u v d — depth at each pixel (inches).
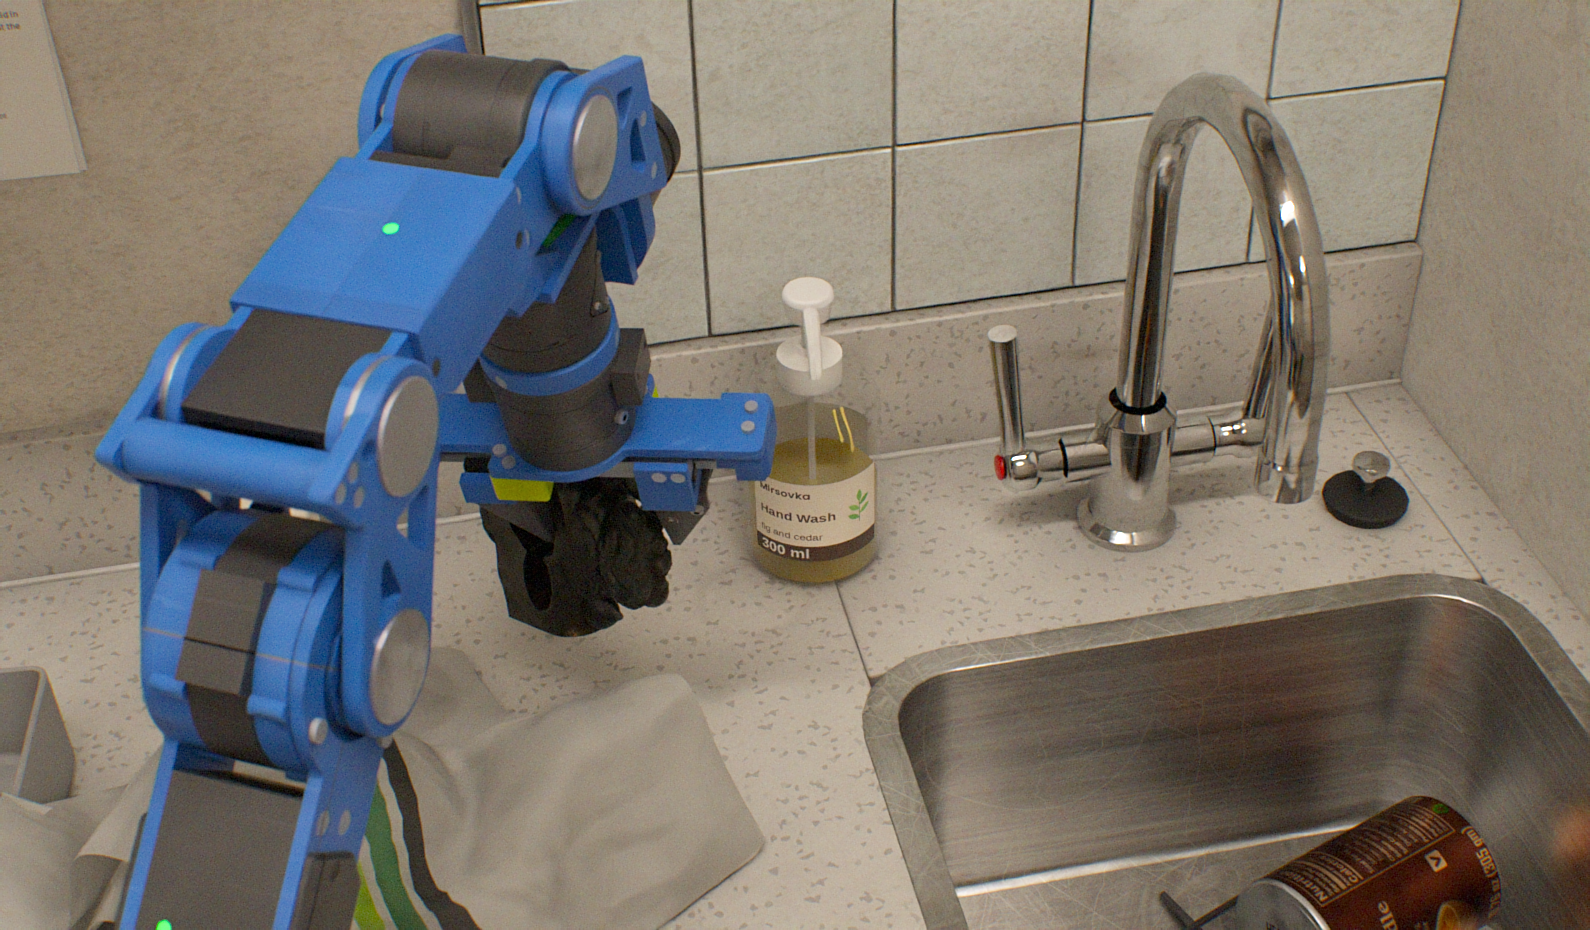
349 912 25.07
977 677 39.61
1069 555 42.04
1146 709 41.11
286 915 23.88
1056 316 43.60
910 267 42.49
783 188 40.75
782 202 40.94
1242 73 41.23
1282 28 40.78
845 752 37.70
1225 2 40.17
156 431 23.02
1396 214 44.13
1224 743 42.20
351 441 22.61
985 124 40.77
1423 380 45.45
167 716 24.07
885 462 44.83
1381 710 42.55
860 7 38.69
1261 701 41.65
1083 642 39.84
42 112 36.97
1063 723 40.88
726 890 35.12
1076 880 43.42
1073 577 41.48
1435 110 42.70
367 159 26.77
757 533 41.28
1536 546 41.51
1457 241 42.97
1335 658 41.30
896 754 37.56
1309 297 31.73
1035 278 43.28
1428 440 44.79
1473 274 42.49
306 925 24.00
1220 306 44.31
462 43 29.61
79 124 37.38
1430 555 41.65
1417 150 43.22
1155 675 40.56
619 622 40.85
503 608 41.31
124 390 40.94
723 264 41.55
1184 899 42.90
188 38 36.80
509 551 36.97
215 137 38.05
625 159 28.79
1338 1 40.66
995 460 41.35
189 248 39.33
